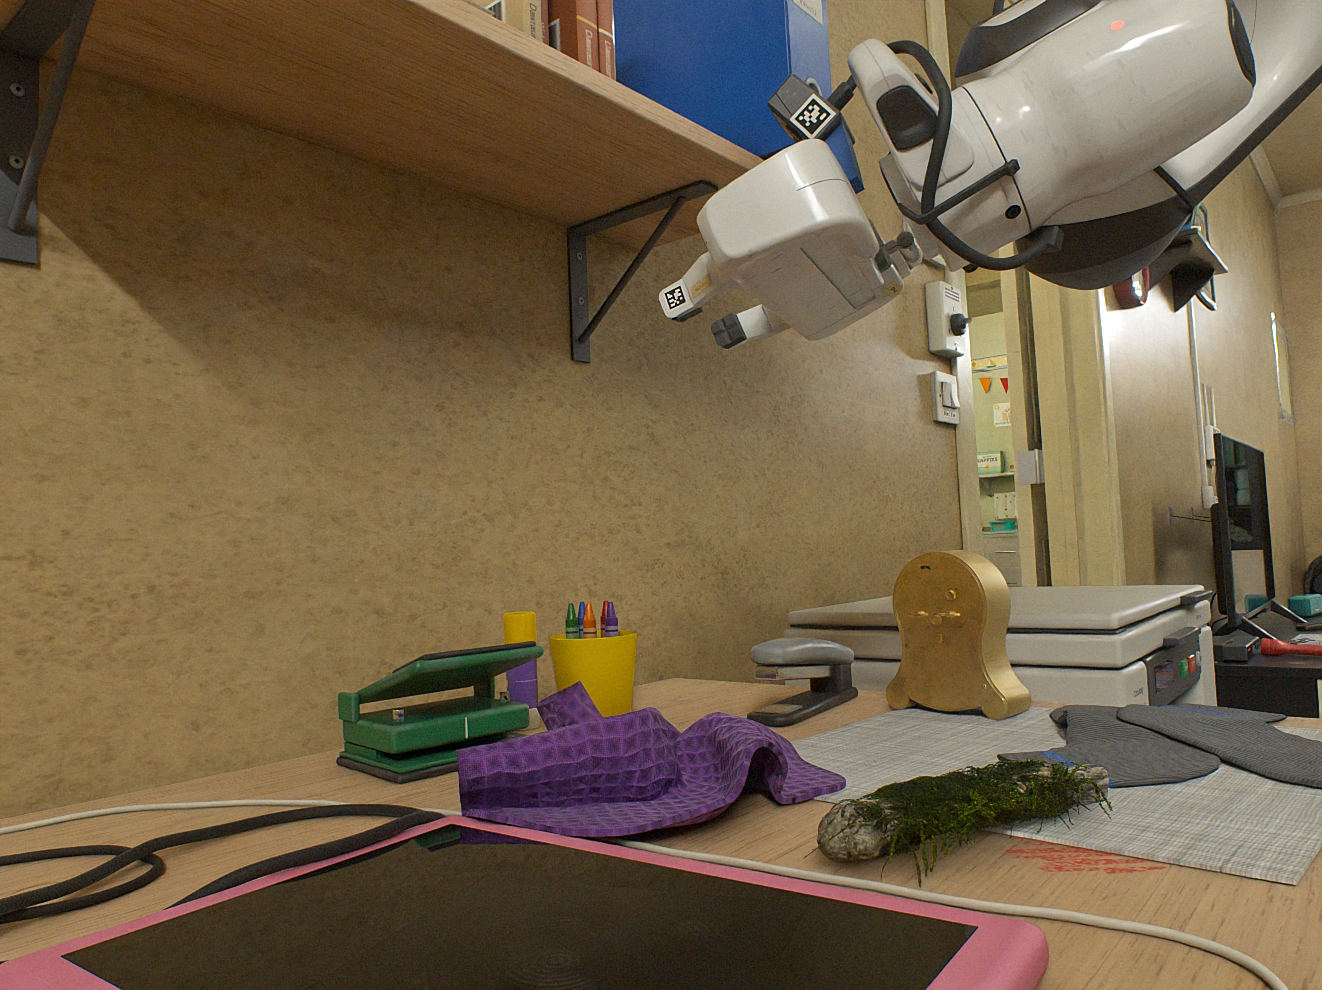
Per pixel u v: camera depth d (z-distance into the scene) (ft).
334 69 1.955
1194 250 9.871
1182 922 0.998
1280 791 1.438
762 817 1.474
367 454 2.366
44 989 0.834
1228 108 1.486
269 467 2.161
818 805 1.527
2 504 1.740
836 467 4.252
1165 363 10.242
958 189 1.558
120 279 1.934
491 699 2.144
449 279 2.611
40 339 1.810
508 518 2.715
